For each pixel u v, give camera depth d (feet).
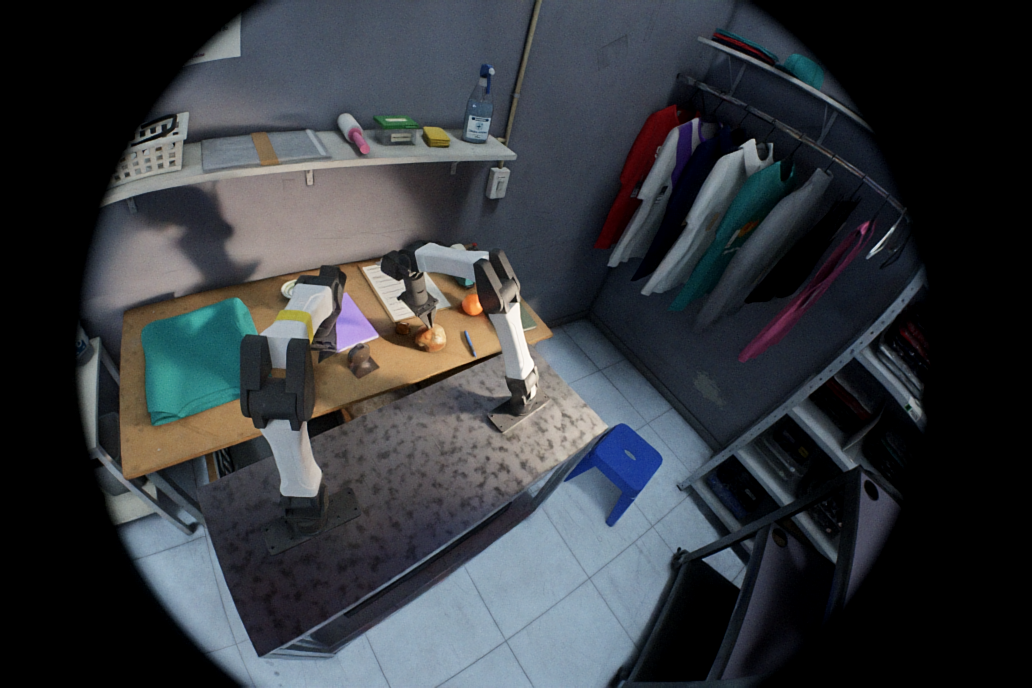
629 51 4.363
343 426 3.009
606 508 5.941
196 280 3.578
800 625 3.089
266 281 3.982
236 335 3.246
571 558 5.291
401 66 3.239
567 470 4.187
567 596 4.920
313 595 2.173
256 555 2.235
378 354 3.663
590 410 3.698
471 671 4.090
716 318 4.960
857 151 4.003
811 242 3.727
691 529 5.978
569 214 6.123
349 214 4.074
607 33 4.024
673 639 4.206
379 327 3.903
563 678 4.214
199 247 3.373
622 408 7.458
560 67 4.084
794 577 3.456
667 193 5.230
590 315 9.072
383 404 5.588
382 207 4.238
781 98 4.582
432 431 3.162
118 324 3.323
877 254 4.206
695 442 7.275
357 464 2.827
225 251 3.561
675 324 7.239
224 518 2.326
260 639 1.920
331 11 2.597
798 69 3.685
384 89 3.316
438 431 3.174
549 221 5.983
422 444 3.062
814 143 3.711
